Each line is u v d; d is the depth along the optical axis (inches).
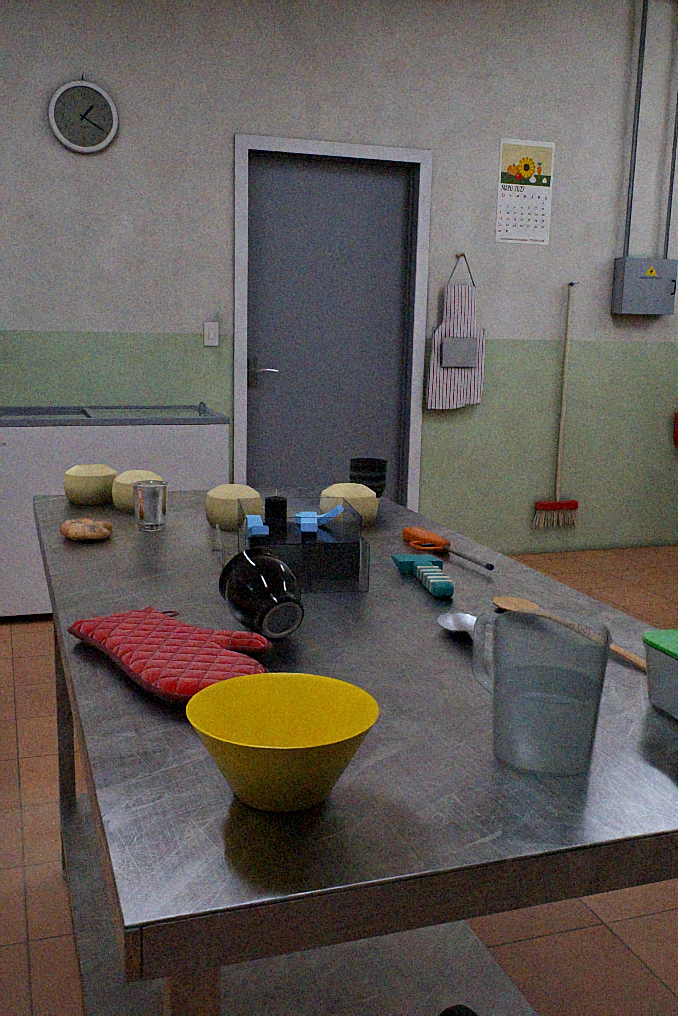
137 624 46.32
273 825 30.49
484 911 29.06
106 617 47.27
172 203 181.06
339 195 195.19
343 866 28.31
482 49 194.56
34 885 88.77
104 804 31.54
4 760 113.20
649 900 88.79
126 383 184.62
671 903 88.41
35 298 176.54
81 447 159.66
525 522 218.68
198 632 45.37
